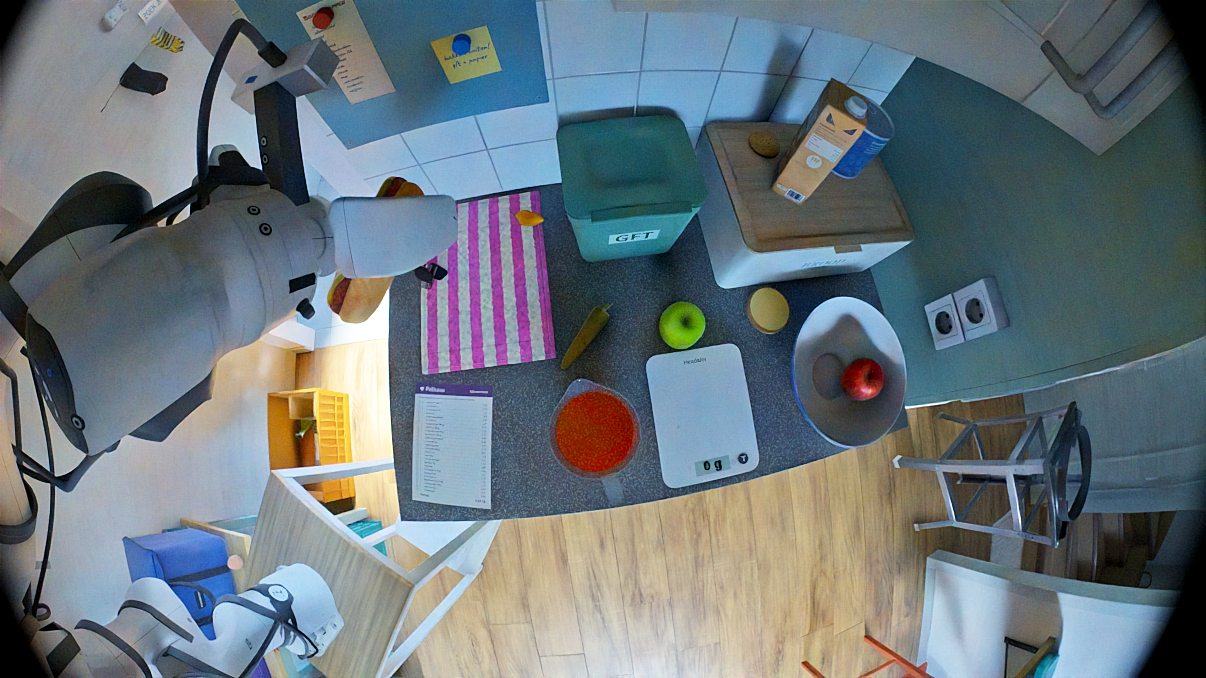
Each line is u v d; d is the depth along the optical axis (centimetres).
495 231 68.3
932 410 142.7
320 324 159.2
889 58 40.3
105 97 34.0
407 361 62.2
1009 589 62.6
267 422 123.3
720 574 128.2
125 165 51.9
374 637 45.9
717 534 133.2
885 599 117.2
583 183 48.3
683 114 56.3
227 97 98.7
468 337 62.8
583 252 62.2
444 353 62.1
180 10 15.2
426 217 22.6
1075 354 20.7
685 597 125.8
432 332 63.1
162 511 58.3
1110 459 57.5
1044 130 20.1
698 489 56.0
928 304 47.2
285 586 40.8
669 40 41.6
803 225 50.8
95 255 6.0
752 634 118.8
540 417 59.6
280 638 32.3
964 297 39.0
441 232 24.5
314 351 155.4
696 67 46.4
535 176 68.3
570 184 48.5
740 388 58.6
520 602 126.1
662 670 115.7
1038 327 27.4
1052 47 5.9
